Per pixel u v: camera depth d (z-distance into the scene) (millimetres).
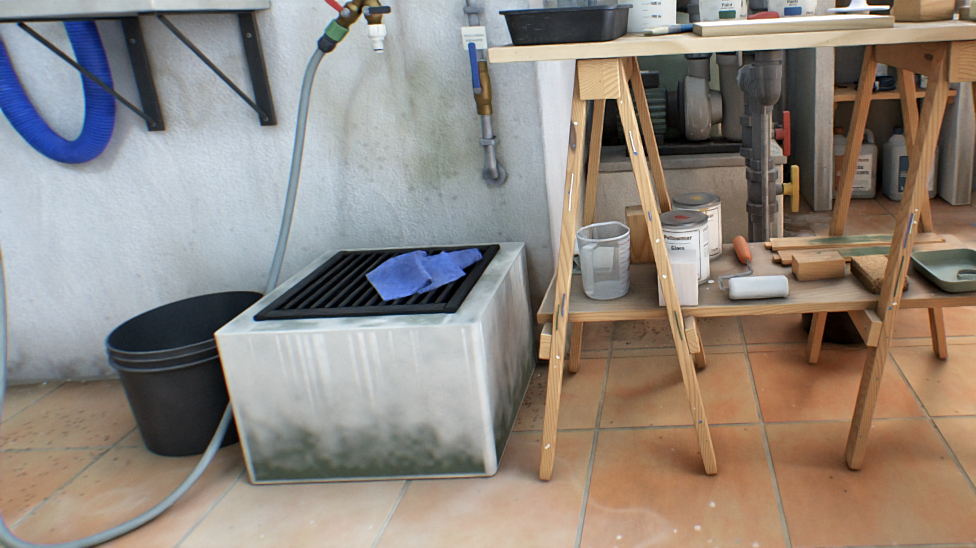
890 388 1442
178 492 1188
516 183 1518
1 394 1132
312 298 1265
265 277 1585
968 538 1038
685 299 1171
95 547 1113
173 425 1314
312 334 1158
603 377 1544
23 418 1500
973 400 1385
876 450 1248
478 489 1201
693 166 2102
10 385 1644
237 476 1270
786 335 1691
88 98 1414
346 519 1145
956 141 2573
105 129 1447
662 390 1478
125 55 1456
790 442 1283
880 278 1175
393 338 1158
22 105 1450
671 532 1081
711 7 1296
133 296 1601
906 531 1058
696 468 1226
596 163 1430
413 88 1466
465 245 1543
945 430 1295
